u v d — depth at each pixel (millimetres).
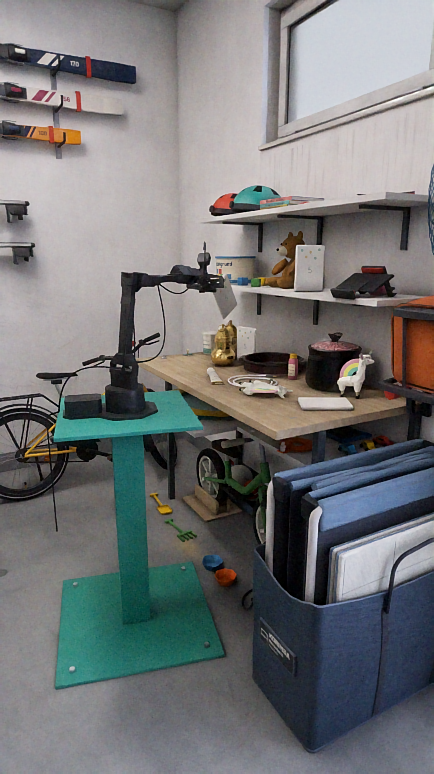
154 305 3323
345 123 1906
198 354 2584
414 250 1698
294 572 1443
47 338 3044
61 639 1723
